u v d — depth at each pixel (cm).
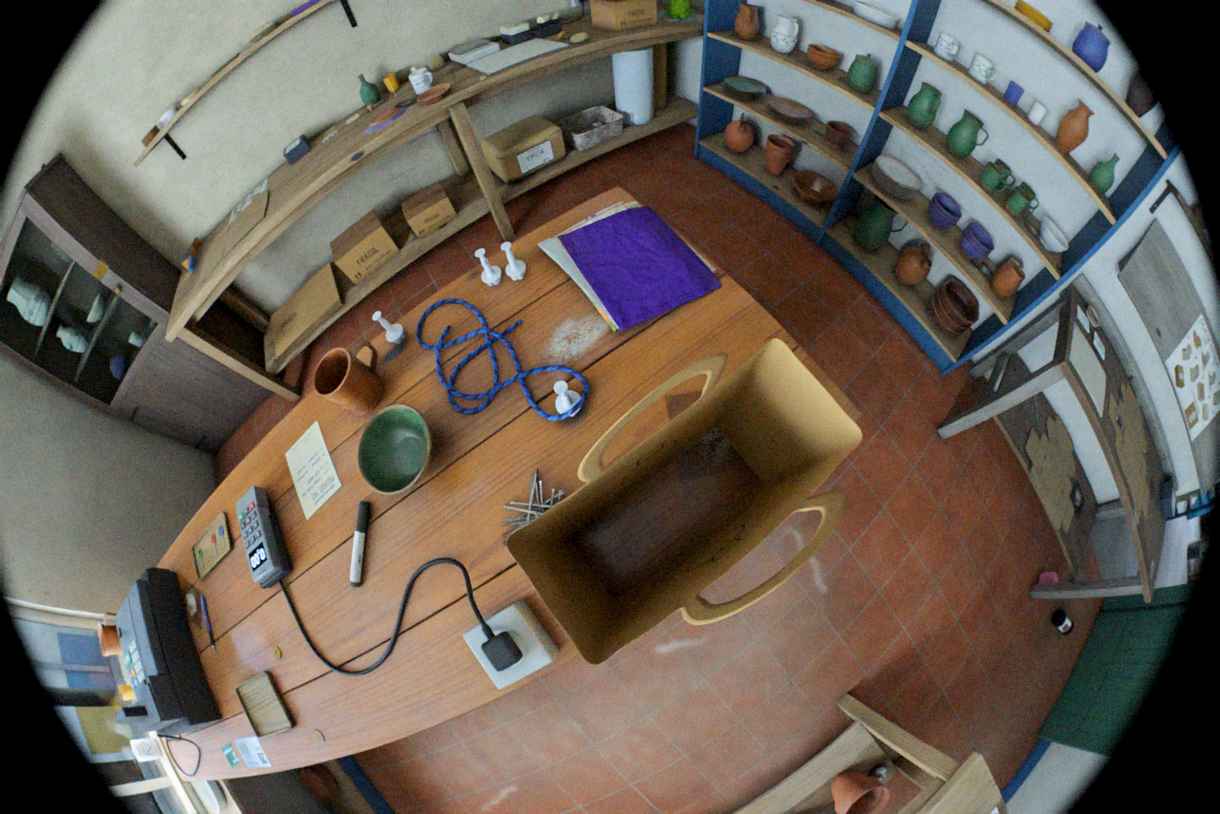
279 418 165.0
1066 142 33.1
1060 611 66.9
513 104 173.3
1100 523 76.9
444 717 35.7
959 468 118.1
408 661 39.2
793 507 22.3
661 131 221.0
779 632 108.1
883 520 117.3
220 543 47.0
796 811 61.3
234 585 43.9
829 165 155.9
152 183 66.0
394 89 120.7
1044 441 86.0
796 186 159.9
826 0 77.0
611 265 58.3
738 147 178.2
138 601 29.1
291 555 46.0
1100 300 50.0
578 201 196.7
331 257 176.0
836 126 126.9
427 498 48.3
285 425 55.7
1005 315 89.5
